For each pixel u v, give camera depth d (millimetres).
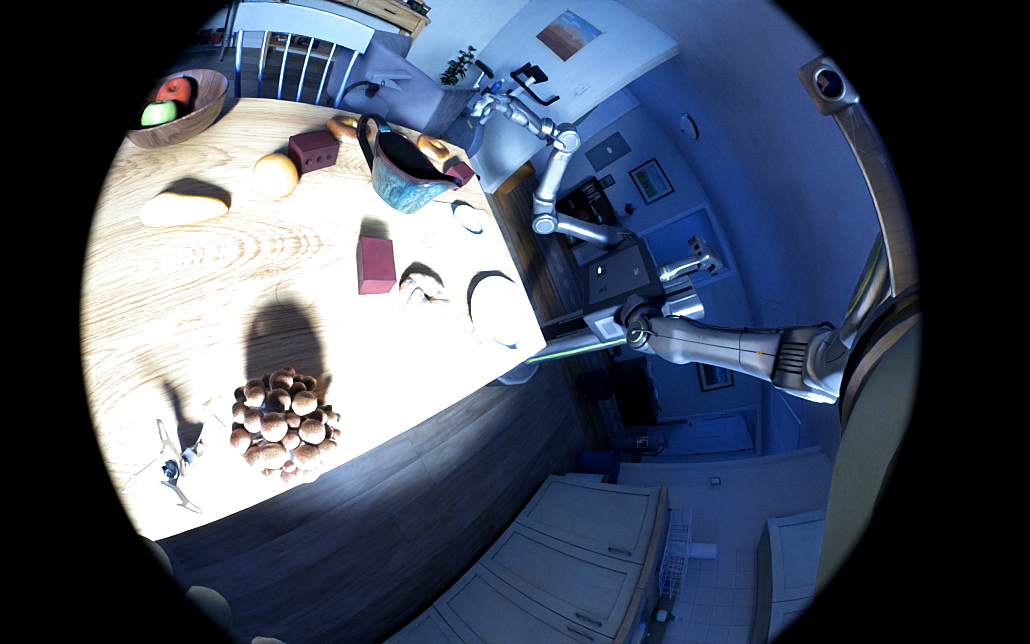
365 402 252
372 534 608
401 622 441
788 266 827
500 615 449
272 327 191
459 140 1580
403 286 329
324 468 186
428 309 338
